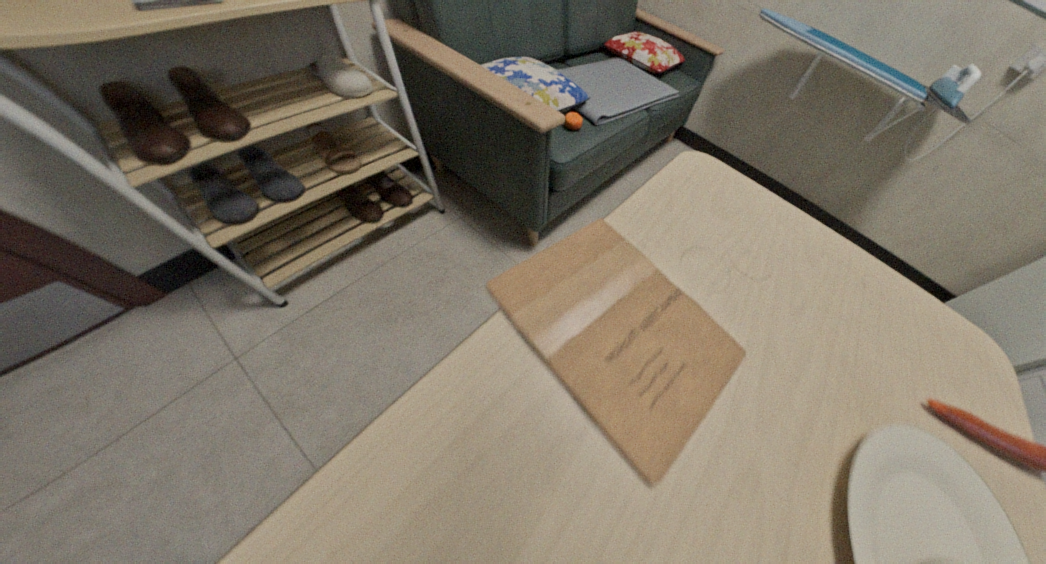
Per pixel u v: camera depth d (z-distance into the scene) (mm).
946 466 234
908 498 220
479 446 186
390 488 163
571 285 266
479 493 172
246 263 805
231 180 723
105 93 485
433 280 1009
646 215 351
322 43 776
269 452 649
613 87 1197
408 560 147
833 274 368
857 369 290
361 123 961
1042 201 1099
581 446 200
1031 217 1150
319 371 775
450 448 182
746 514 196
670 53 1420
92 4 369
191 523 540
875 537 196
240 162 774
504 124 775
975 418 263
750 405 243
